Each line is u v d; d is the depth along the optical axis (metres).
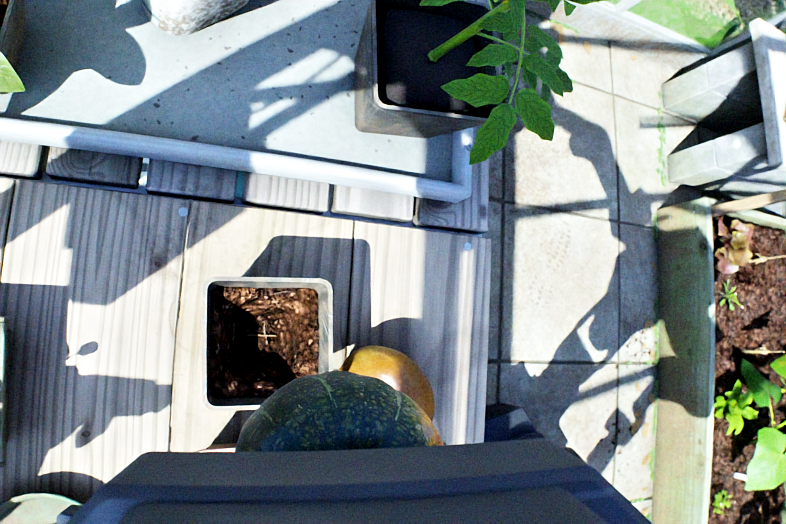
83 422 0.394
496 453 0.108
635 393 1.632
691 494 1.475
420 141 0.525
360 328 0.490
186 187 0.447
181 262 0.439
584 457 1.529
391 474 0.097
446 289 0.527
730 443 1.565
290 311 0.424
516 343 1.483
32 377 0.383
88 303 0.407
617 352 1.620
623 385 1.616
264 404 0.172
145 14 0.440
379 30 0.474
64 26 0.412
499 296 1.489
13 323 0.383
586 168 1.659
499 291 1.491
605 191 1.678
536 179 1.579
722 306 1.607
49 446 0.381
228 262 0.454
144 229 0.430
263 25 0.480
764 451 1.398
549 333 1.529
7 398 0.369
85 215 0.414
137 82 0.432
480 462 0.102
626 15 1.632
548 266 1.551
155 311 0.426
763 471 1.403
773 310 1.727
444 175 0.531
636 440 1.613
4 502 0.345
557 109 1.645
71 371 0.395
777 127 1.388
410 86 0.428
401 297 0.509
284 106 0.478
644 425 1.628
